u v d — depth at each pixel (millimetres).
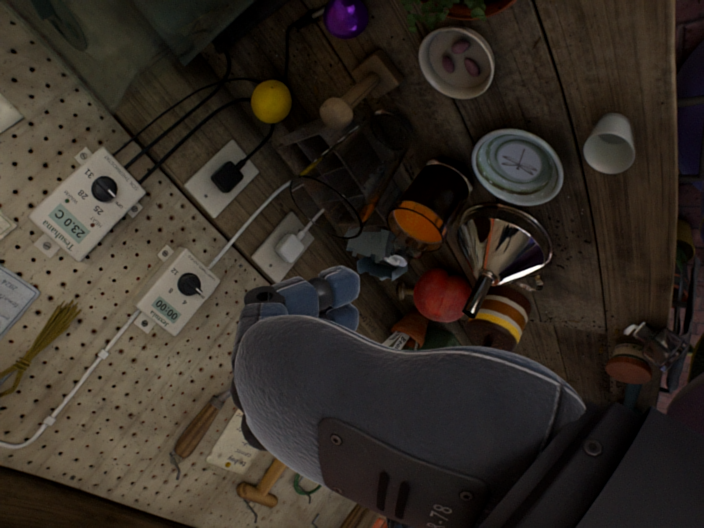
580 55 255
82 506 421
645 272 378
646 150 279
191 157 531
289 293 150
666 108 243
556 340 657
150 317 481
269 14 387
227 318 604
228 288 602
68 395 430
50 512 376
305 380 84
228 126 566
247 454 639
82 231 411
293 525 723
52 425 420
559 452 58
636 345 468
